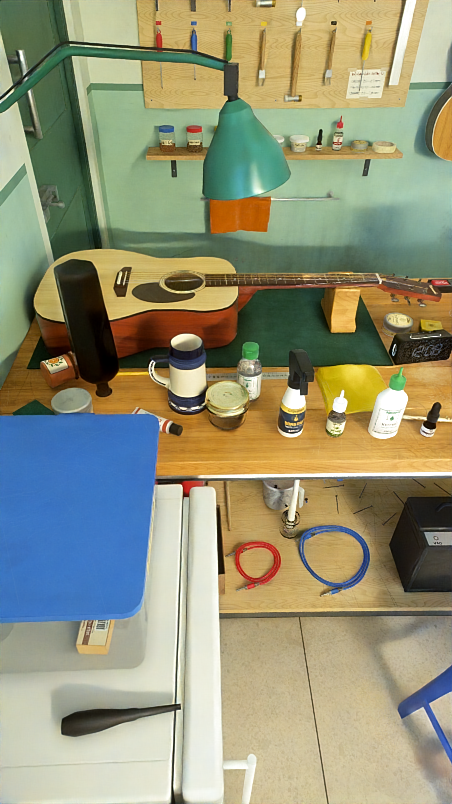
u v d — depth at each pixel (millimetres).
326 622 1631
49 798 616
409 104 2240
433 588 1482
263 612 1467
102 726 654
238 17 2016
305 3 1995
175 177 2407
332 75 2147
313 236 2612
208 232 2584
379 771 1344
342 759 1361
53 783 626
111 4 1997
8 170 1235
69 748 652
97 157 2260
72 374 1137
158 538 882
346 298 1290
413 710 1374
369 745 1385
